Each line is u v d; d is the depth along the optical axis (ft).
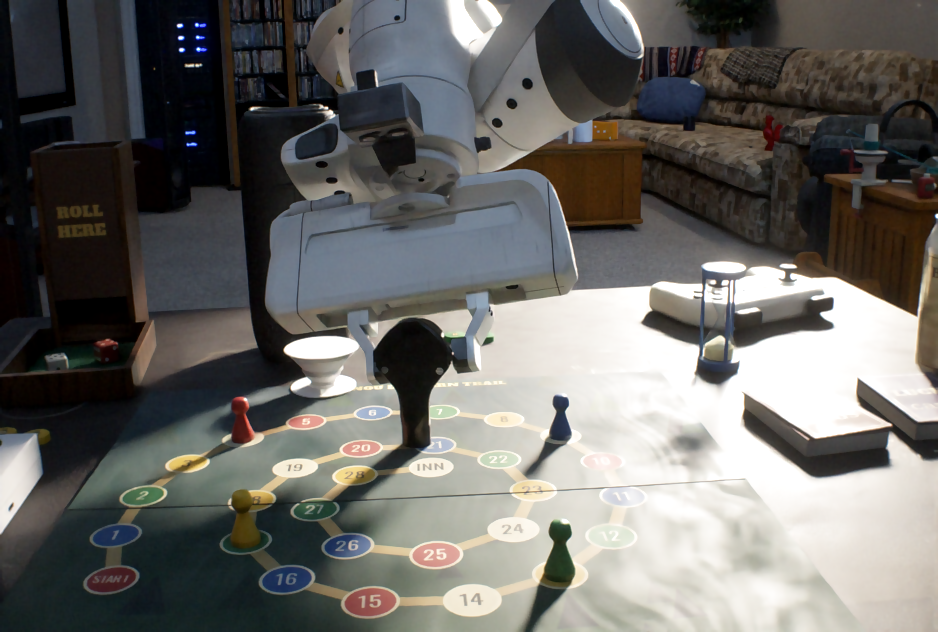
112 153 2.486
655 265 14.033
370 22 2.144
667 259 14.417
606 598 1.365
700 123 21.285
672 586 1.391
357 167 2.044
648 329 2.712
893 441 1.900
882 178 8.431
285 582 1.421
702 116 21.548
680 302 2.732
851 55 16.021
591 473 1.778
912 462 1.799
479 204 1.980
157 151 19.216
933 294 2.149
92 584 1.411
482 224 1.971
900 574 1.410
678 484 1.723
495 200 1.975
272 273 2.020
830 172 9.853
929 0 15.862
